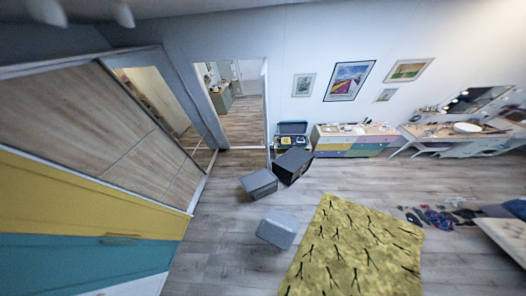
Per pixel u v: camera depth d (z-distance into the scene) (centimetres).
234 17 140.9
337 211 207.9
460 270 152.3
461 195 214.2
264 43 158.1
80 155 94.7
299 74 183.3
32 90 76.0
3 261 63.7
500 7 127.9
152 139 152.7
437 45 153.3
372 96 207.6
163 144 168.3
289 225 132.2
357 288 146.7
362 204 214.2
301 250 175.0
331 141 238.3
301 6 132.5
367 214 201.7
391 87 192.9
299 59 170.3
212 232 198.9
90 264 94.0
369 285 147.8
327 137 230.1
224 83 488.0
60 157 85.7
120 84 121.0
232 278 160.3
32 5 36.6
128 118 127.3
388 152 293.1
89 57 94.9
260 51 164.9
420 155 280.8
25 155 69.4
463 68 171.3
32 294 70.8
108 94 111.8
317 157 296.4
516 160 255.7
